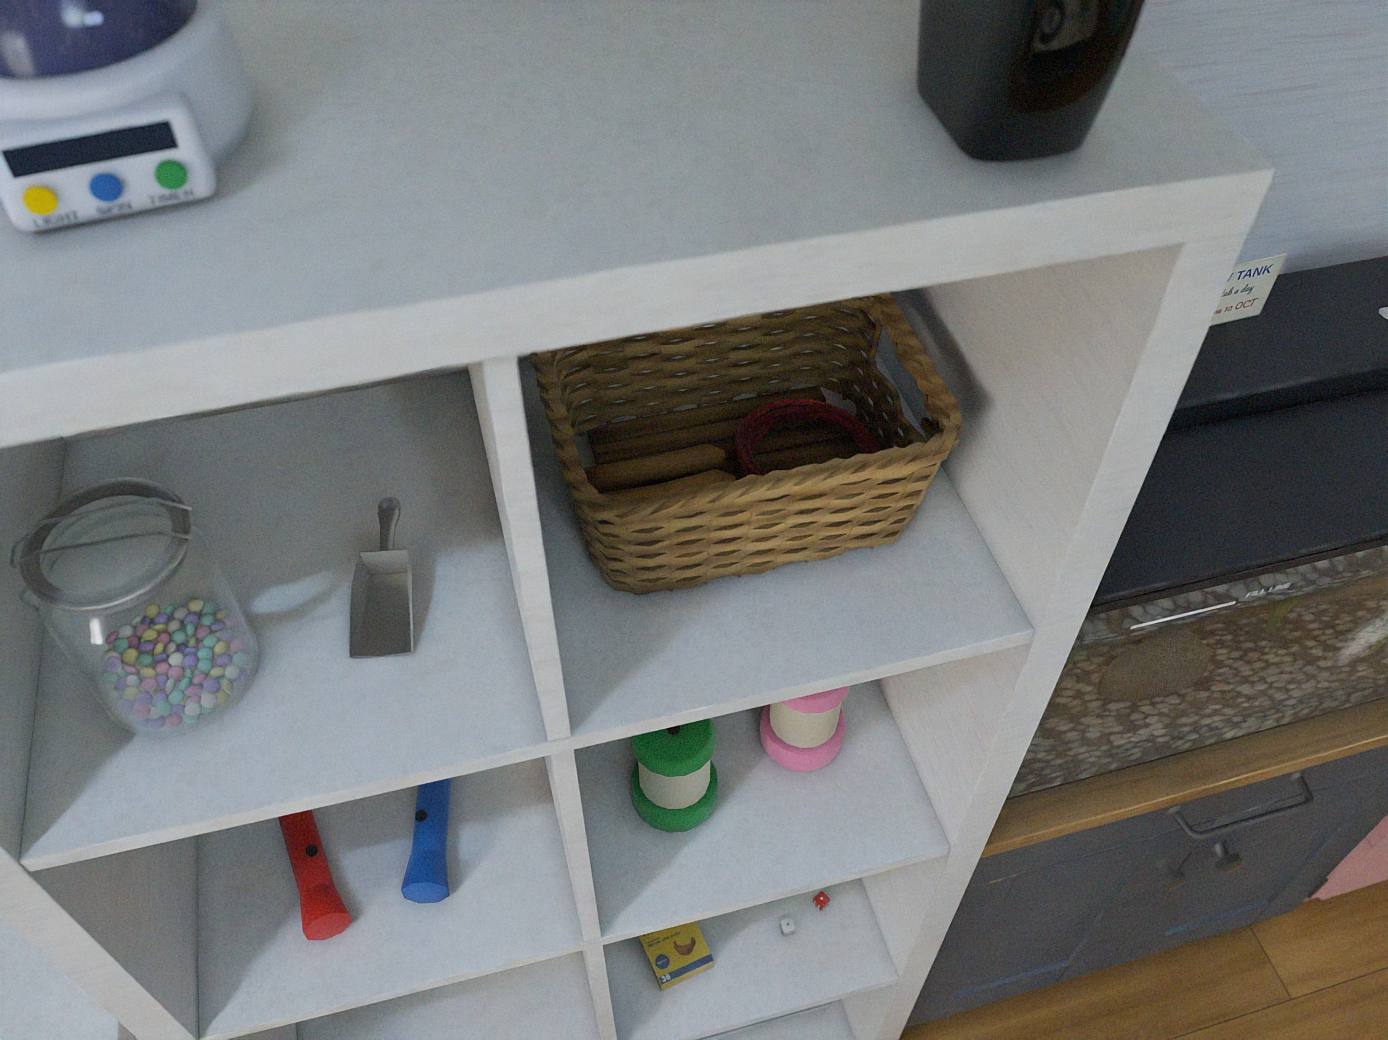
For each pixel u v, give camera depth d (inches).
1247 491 38.80
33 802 29.28
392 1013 52.74
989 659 36.51
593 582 34.03
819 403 37.23
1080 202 21.35
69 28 18.88
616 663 32.18
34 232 20.52
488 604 33.50
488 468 37.03
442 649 32.46
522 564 25.00
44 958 39.36
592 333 20.63
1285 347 41.99
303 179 21.59
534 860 43.03
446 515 35.72
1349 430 40.75
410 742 30.52
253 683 31.69
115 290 19.41
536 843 43.48
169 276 19.66
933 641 32.69
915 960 52.26
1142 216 22.02
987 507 34.46
